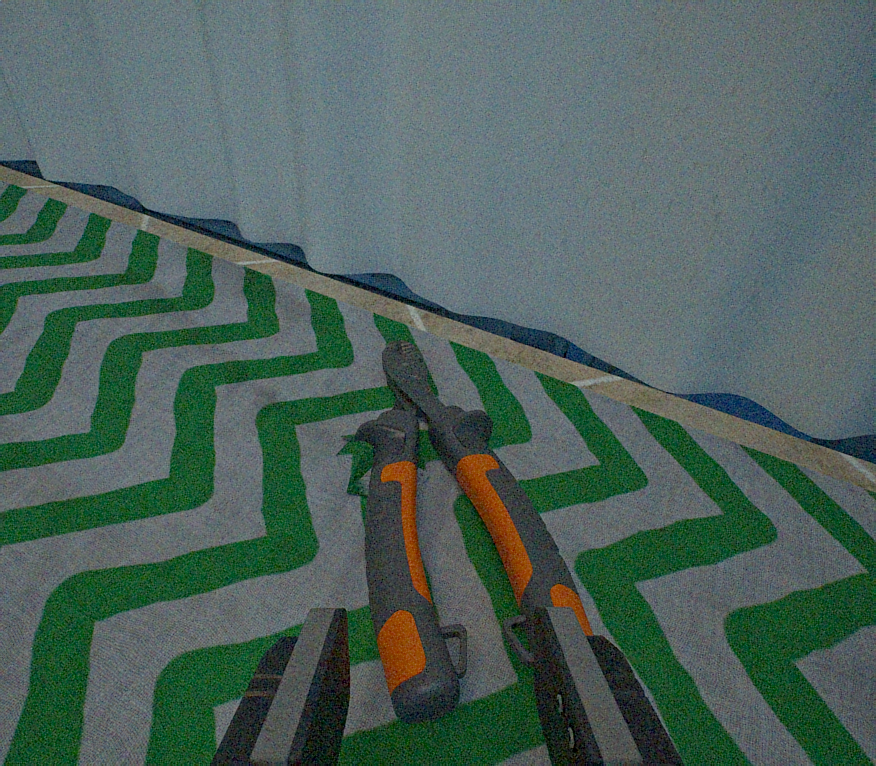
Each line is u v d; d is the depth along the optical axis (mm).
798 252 233
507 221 291
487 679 169
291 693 79
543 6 227
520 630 181
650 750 72
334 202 332
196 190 408
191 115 373
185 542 200
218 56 319
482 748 154
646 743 73
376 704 161
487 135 264
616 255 270
